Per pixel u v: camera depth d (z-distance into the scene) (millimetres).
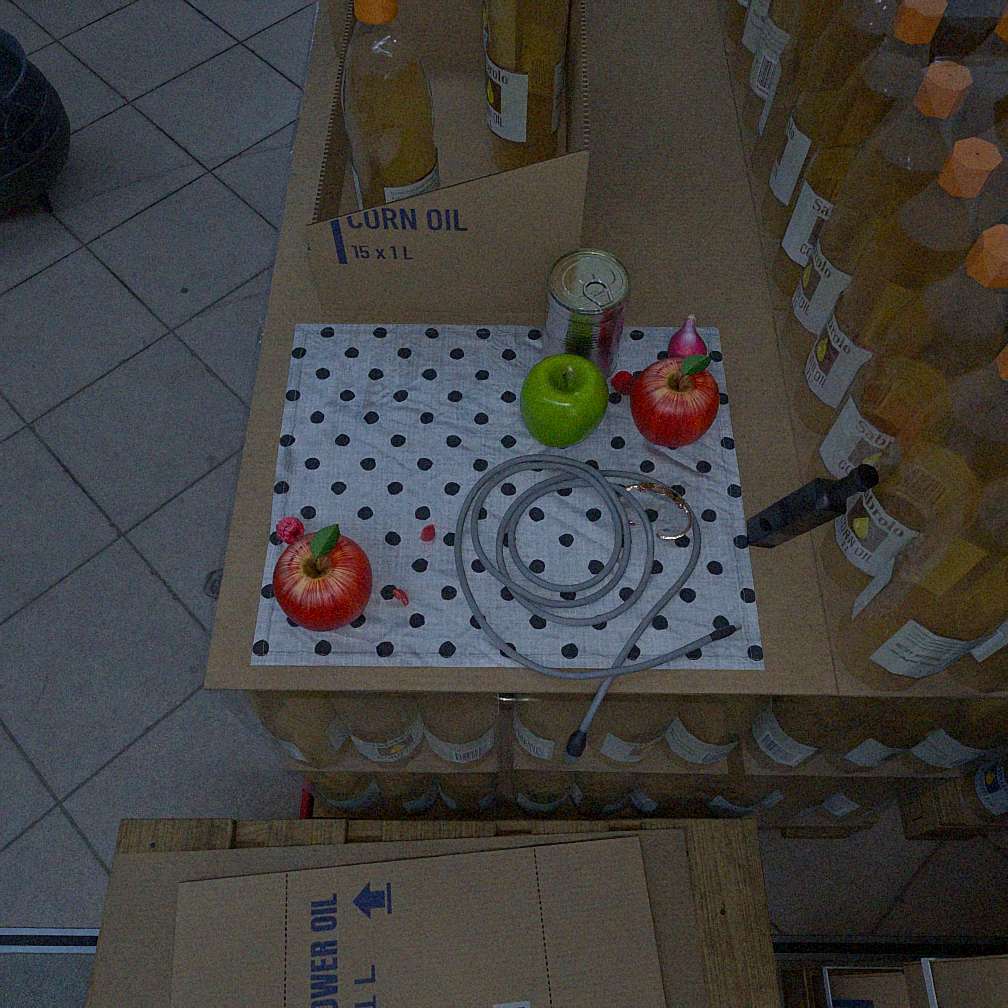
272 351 892
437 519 802
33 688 1501
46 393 1787
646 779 1115
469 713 1025
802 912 1341
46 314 1882
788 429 849
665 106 1066
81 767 1440
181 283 1923
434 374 878
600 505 809
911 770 995
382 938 1051
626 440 842
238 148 2123
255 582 773
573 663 739
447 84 1076
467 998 1022
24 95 1796
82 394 1786
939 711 1027
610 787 1282
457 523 793
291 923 1059
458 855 1095
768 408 860
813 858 1377
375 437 843
